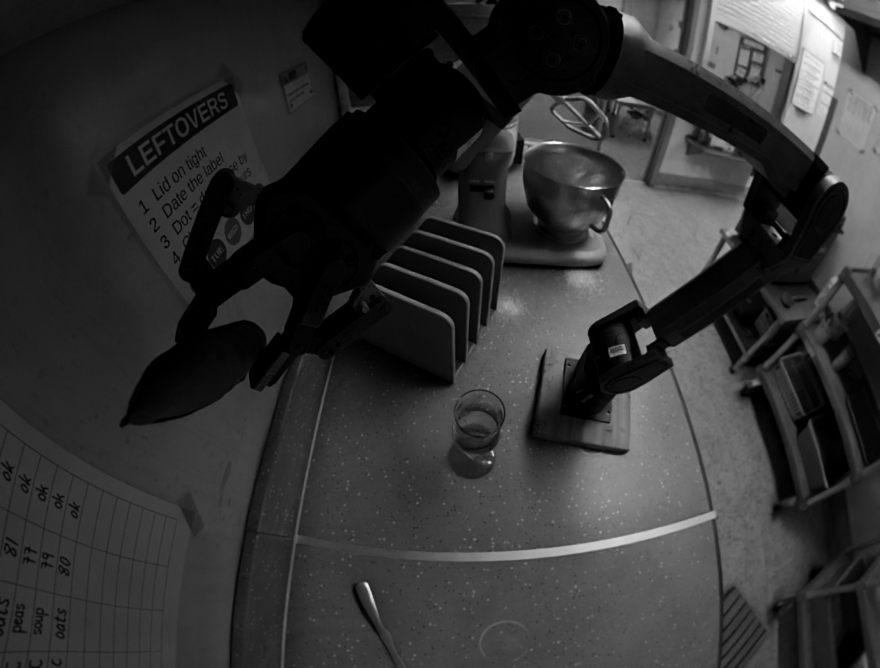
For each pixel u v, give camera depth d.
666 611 0.233
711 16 1.447
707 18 1.493
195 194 0.247
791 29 1.180
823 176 0.136
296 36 0.392
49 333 0.106
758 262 0.223
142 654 0.067
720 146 2.111
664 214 2.388
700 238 2.164
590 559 0.312
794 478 0.761
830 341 0.820
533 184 0.600
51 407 0.099
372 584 0.307
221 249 0.291
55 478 0.084
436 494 0.392
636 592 0.266
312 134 0.498
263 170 0.361
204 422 0.254
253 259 0.150
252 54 0.299
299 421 0.409
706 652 0.156
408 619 0.275
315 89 0.488
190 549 0.189
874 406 0.526
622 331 0.358
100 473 0.125
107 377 0.153
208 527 0.223
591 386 0.390
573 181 0.724
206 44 0.220
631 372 0.319
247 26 0.274
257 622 0.210
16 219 0.078
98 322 0.149
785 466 0.936
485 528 0.357
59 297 0.116
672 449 0.398
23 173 0.077
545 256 0.659
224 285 0.151
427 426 0.461
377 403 0.489
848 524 0.437
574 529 0.343
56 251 0.113
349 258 0.185
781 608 0.381
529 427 0.451
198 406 0.109
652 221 2.316
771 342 1.246
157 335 0.207
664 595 0.251
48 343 0.105
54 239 0.110
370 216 0.154
